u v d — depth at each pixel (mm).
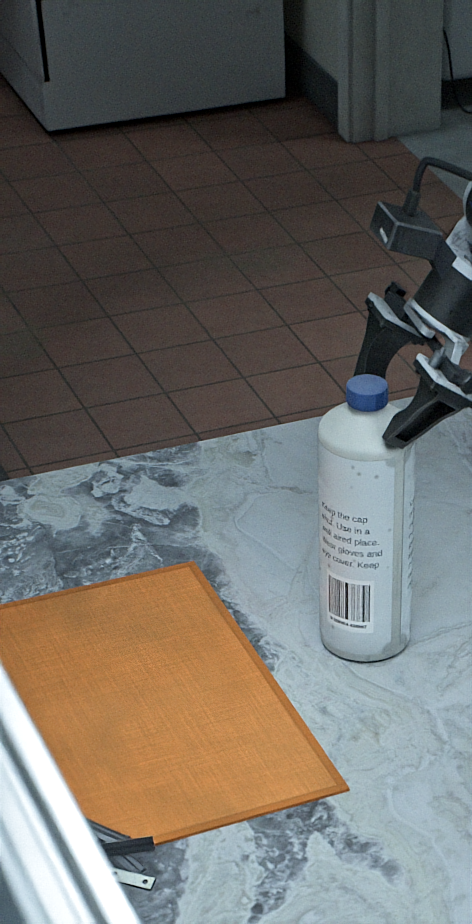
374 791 1683
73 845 756
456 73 4589
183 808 1652
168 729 1727
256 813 1651
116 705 1749
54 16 4300
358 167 4423
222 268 4056
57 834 765
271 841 1632
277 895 1586
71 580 1889
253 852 1622
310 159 4441
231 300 3962
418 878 1606
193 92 4529
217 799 1662
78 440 3560
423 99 4525
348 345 3853
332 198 4308
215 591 1886
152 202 4253
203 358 3792
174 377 3736
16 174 4313
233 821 1644
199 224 4191
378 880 1603
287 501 2005
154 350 3805
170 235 4149
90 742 1710
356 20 4345
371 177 4390
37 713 1736
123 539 1943
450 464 2068
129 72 4439
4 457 3508
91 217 4189
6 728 806
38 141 4435
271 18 4508
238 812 1651
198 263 4067
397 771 1704
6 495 1989
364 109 4476
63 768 1684
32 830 762
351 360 3812
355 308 3961
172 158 4411
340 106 4494
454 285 1623
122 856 1605
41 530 1948
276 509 1993
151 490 2008
